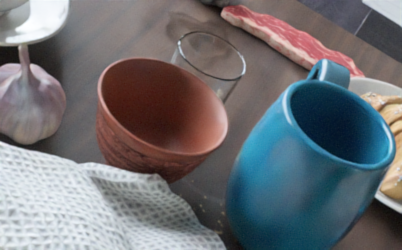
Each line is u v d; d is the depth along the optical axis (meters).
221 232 0.568
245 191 0.529
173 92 0.575
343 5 2.585
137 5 0.730
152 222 0.534
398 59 2.293
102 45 0.668
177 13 0.745
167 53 0.695
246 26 0.765
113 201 0.534
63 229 0.438
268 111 0.529
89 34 0.672
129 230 0.521
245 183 0.529
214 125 0.555
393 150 0.519
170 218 0.539
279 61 0.754
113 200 0.535
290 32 0.776
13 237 0.418
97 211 0.476
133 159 0.517
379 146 0.541
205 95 0.567
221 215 0.580
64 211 0.451
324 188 0.498
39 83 0.541
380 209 0.654
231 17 0.763
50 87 0.545
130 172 0.525
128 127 0.576
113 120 0.505
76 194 0.480
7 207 0.431
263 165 0.515
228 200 0.552
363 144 0.557
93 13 0.695
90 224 0.457
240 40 0.754
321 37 0.815
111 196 0.535
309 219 0.512
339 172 0.492
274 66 0.744
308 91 0.545
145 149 0.505
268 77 0.728
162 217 0.538
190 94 0.572
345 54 0.809
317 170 0.494
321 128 0.573
